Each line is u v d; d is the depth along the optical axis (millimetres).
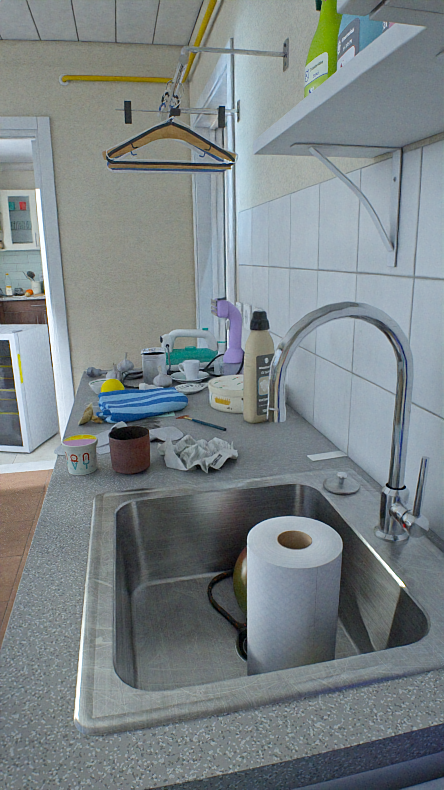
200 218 2825
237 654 752
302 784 429
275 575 598
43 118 2672
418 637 601
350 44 616
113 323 3058
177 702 475
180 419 1328
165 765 413
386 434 900
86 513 846
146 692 487
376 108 561
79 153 2768
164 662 740
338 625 809
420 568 674
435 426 750
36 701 478
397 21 264
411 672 503
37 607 614
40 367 3578
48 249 2859
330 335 1116
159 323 3115
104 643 552
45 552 733
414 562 688
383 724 447
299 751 424
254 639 653
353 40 608
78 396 1565
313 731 443
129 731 446
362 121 619
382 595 690
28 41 2566
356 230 955
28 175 6025
